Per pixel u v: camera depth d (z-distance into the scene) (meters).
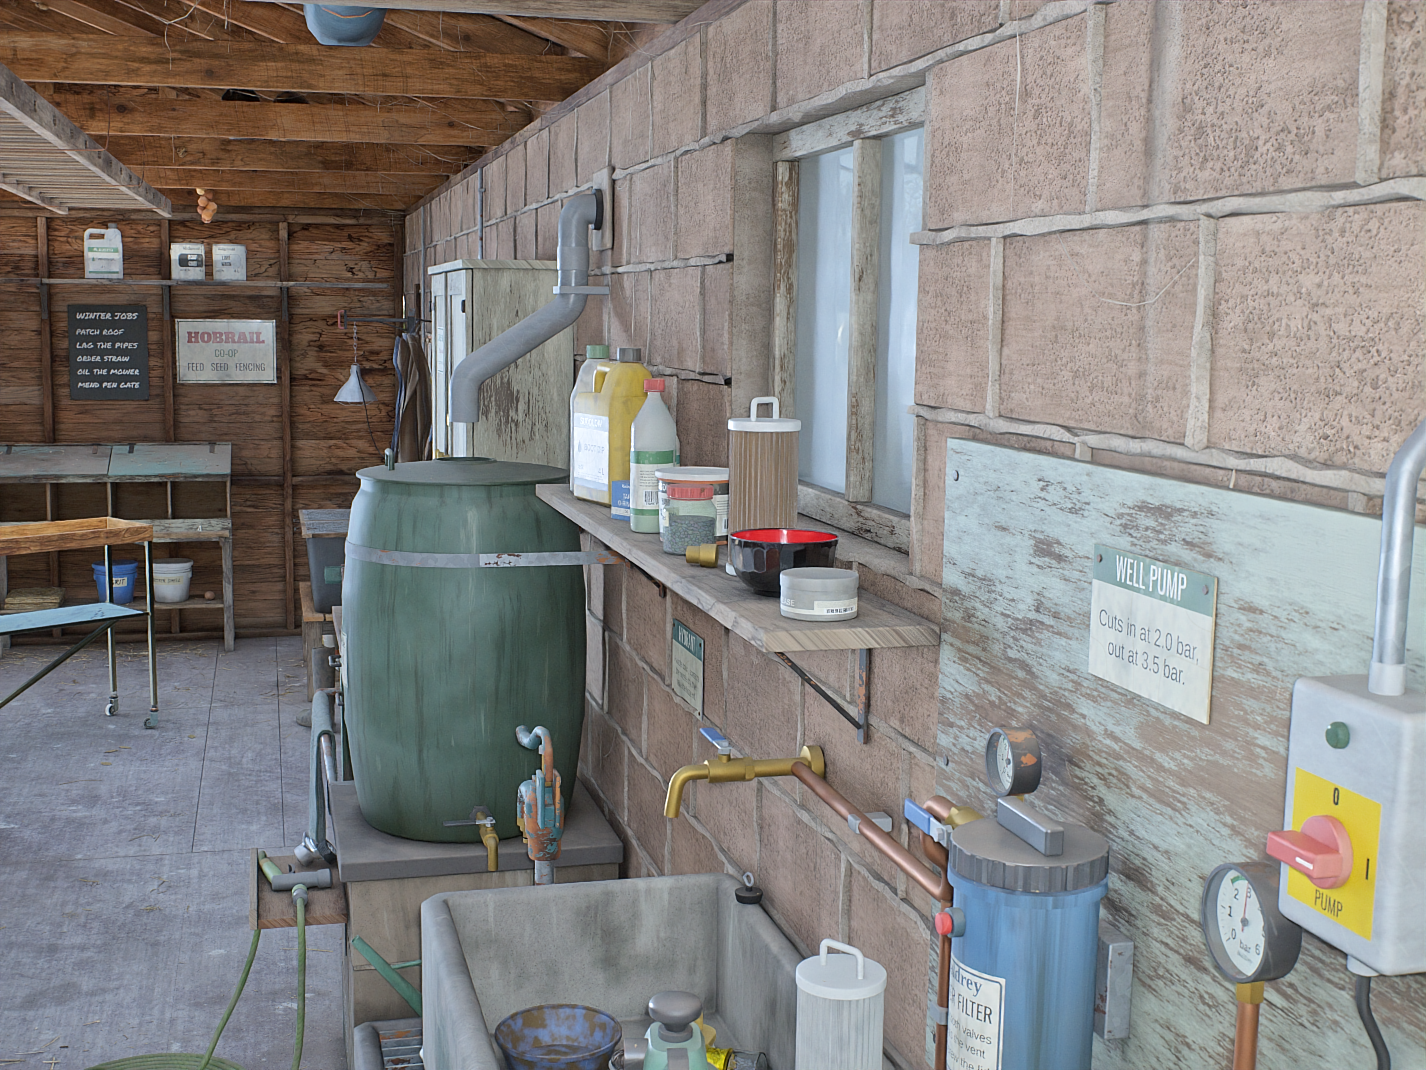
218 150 6.306
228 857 5.395
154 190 6.249
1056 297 1.610
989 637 1.725
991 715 1.724
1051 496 1.582
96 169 4.587
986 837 1.457
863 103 2.298
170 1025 4.118
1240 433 1.309
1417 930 1.022
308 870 3.809
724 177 2.752
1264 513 1.242
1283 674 1.223
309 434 9.023
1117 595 1.456
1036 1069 1.414
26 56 3.871
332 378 9.014
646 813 3.433
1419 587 1.074
